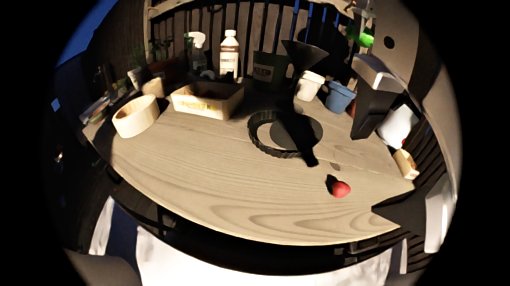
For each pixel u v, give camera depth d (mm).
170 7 209
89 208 390
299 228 110
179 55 449
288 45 179
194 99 212
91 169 698
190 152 169
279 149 192
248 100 309
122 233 137
